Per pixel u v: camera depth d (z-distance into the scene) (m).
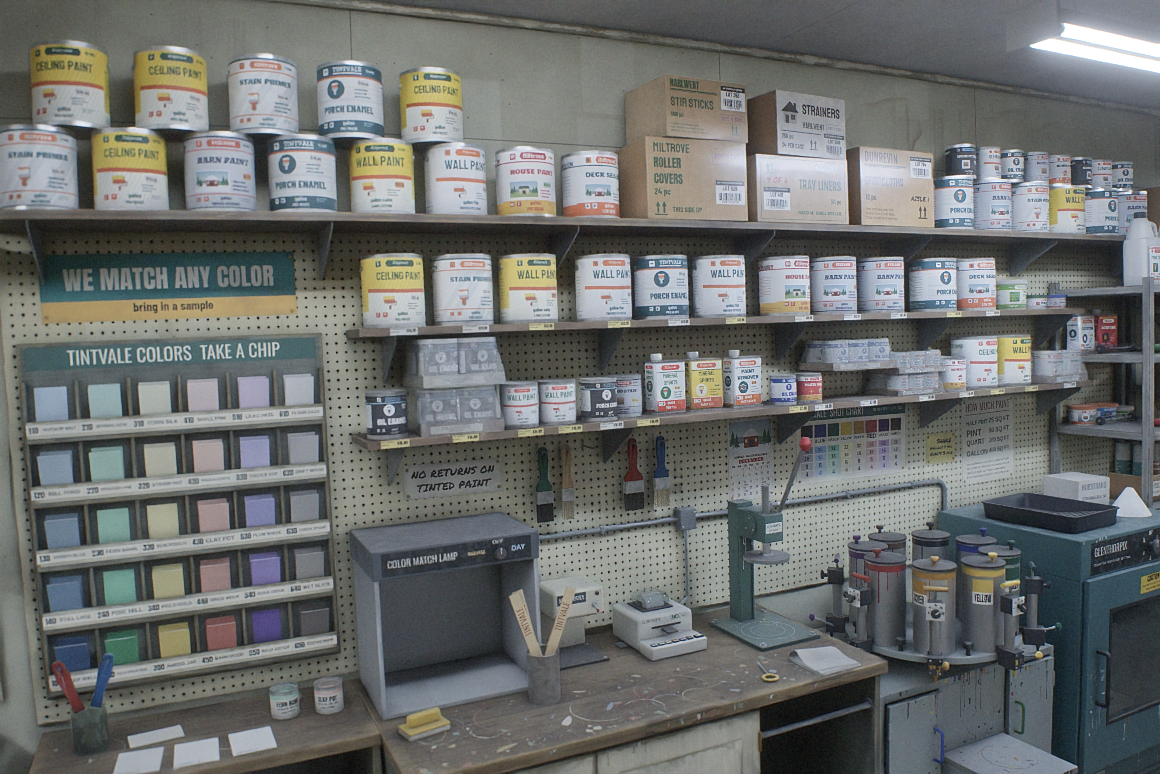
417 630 2.515
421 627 2.520
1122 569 2.909
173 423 2.200
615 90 2.757
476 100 2.568
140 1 2.179
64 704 2.160
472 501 2.601
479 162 2.356
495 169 2.495
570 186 2.515
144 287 2.205
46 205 1.916
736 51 2.923
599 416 2.541
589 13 2.588
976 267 3.212
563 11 2.564
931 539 2.962
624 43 2.764
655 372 2.684
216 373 2.263
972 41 2.928
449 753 2.004
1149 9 2.614
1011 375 3.289
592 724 2.134
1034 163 3.316
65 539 2.103
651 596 2.702
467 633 2.580
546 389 2.494
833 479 3.176
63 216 1.907
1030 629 2.723
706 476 2.944
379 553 2.167
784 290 2.848
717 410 2.752
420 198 2.510
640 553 2.849
